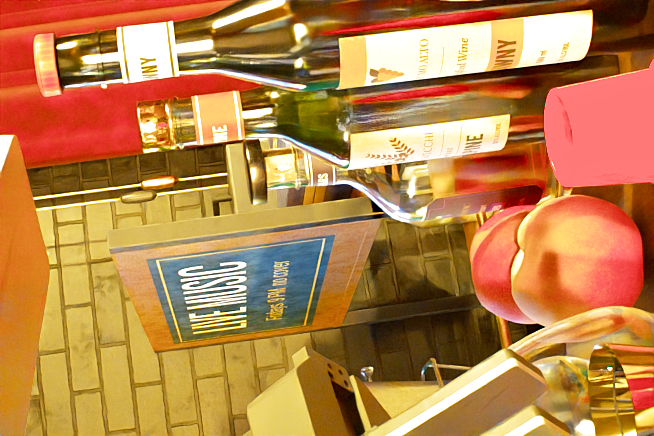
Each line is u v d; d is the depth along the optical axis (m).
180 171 3.035
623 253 0.661
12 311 0.107
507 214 0.797
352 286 2.263
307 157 0.803
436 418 0.348
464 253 2.980
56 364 2.862
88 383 2.849
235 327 2.474
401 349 2.895
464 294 2.944
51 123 2.895
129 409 2.830
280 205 2.157
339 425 0.373
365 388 0.408
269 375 2.866
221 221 1.794
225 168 3.041
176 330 2.418
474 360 2.889
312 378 0.381
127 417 2.824
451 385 0.349
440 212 0.800
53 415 2.820
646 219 0.675
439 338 2.906
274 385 0.380
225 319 2.381
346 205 1.807
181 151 3.053
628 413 0.429
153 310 2.215
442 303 2.655
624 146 0.280
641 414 0.384
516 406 0.353
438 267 2.966
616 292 0.660
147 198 2.879
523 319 0.785
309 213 1.801
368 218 1.821
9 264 0.106
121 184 3.020
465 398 0.344
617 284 0.659
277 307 2.342
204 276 2.016
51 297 2.918
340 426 0.373
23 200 0.111
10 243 0.106
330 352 2.889
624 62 0.679
